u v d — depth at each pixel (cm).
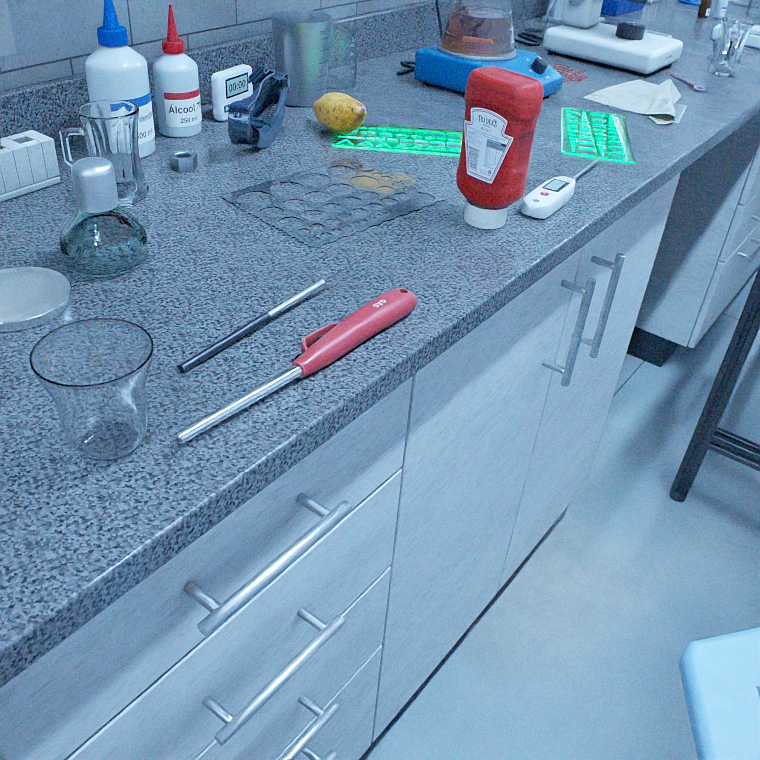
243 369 62.8
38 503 49.7
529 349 100.4
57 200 86.5
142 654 57.6
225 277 74.6
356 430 70.5
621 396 214.0
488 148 81.5
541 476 134.3
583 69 148.1
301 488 66.8
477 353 86.4
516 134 78.9
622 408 209.6
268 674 77.3
